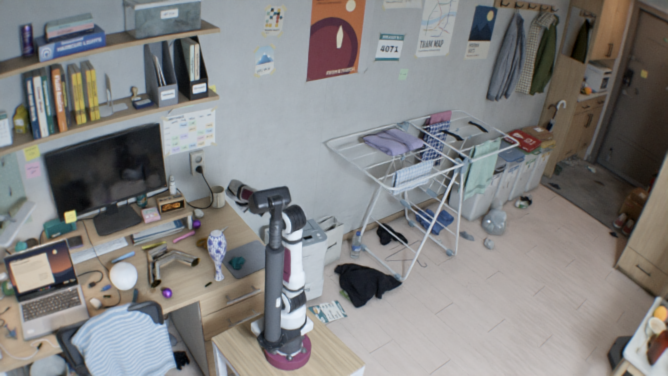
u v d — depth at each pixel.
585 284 3.272
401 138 2.797
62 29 1.410
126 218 2.031
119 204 2.136
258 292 2.136
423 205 3.884
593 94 4.378
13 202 1.727
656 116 4.304
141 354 1.697
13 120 1.577
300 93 2.500
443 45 3.017
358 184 3.216
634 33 4.152
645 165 4.592
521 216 3.960
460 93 3.422
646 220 3.100
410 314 2.898
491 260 3.418
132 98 1.840
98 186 1.862
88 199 1.852
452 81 3.285
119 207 2.090
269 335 1.424
